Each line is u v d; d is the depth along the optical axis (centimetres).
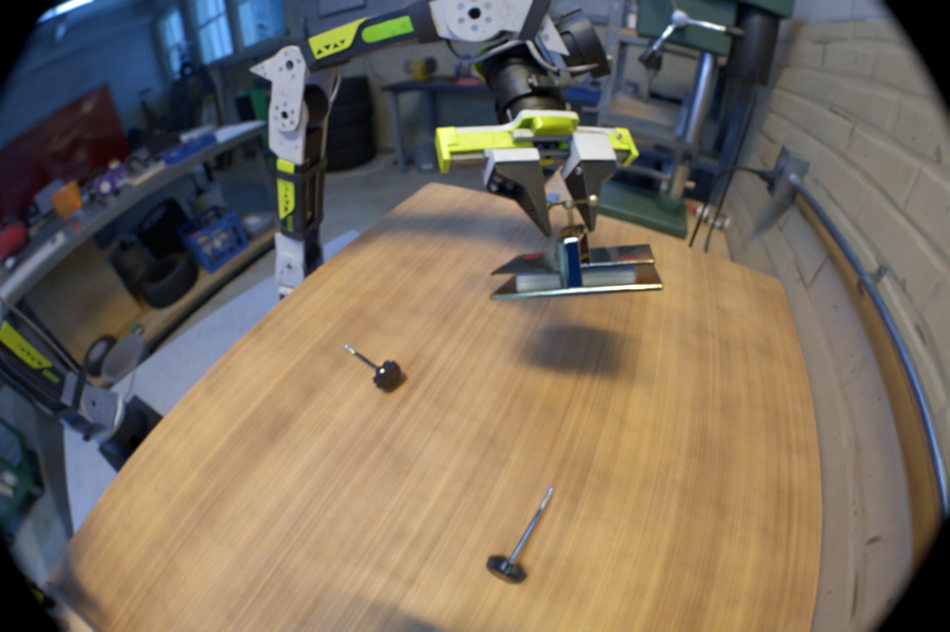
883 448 15.6
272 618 18.1
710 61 54.9
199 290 167.6
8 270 76.7
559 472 28.3
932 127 10.3
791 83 45.0
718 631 15.6
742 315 41.4
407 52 274.0
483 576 22.1
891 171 18.9
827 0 23.0
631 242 54.2
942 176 10.5
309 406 33.4
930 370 12.0
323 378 36.0
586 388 34.6
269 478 27.4
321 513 25.5
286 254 49.8
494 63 26.9
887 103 17.1
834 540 16.7
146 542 20.1
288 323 42.2
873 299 20.7
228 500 25.2
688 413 31.5
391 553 23.4
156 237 168.7
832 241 32.7
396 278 48.1
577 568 22.0
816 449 25.5
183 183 364.0
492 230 56.6
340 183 291.6
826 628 10.7
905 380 14.0
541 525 25.0
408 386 35.4
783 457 25.9
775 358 35.5
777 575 17.5
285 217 44.5
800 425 28.1
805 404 29.9
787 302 43.2
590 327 40.8
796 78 42.4
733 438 28.7
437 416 32.8
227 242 180.4
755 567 18.8
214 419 31.5
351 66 306.6
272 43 312.2
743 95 73.4
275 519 24.6
